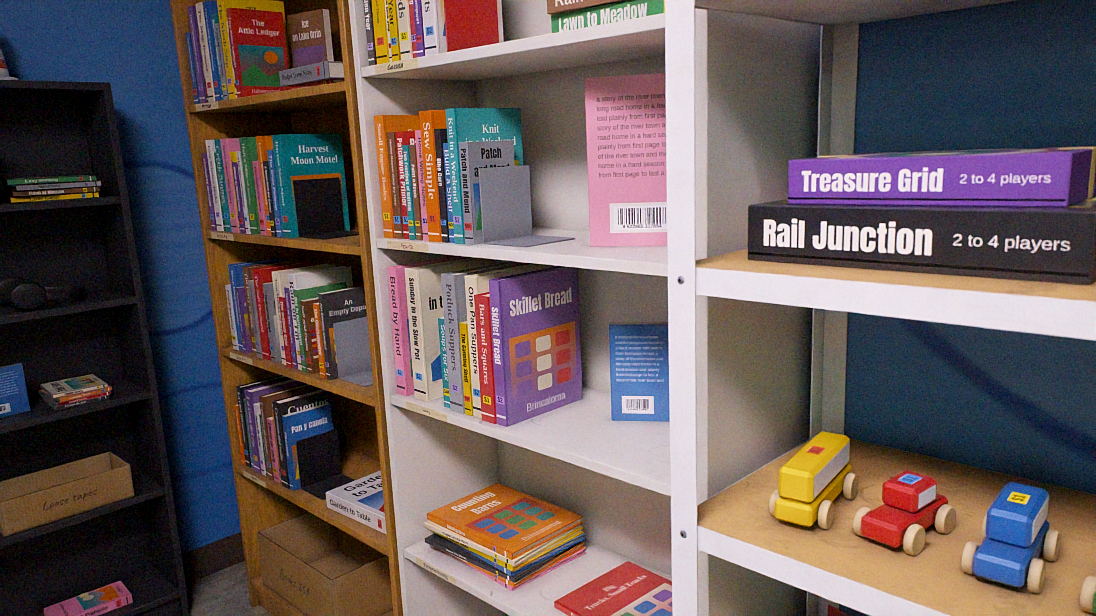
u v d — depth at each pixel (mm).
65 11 2121
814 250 896
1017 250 756
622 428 1393
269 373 2315
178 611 2332
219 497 2566
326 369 1849
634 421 1425
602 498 1659
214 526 2565
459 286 1462
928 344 1148
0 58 1934
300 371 1933
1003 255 765
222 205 2088
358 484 2010
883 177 853
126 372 2301
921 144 1108
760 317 1154
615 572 1558
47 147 2120
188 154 2377
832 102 1179
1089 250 716
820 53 1144
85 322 2230
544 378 1480
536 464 1788
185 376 2445
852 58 1149
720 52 1009
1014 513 837
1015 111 1023
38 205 1955
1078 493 1036
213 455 2535
